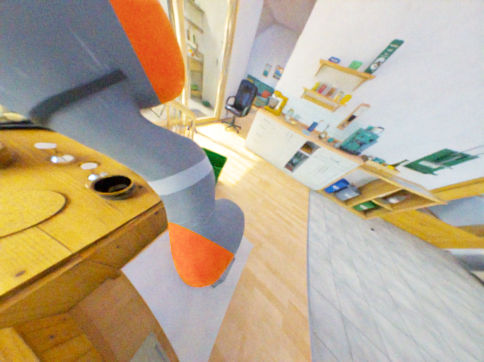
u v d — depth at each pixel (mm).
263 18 4813
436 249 2572
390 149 2165
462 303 1941
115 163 706
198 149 246
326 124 2326
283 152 2466
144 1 166
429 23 1670
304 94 2275
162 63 185
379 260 1926
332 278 1481
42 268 432
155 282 514
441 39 1683
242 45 2693
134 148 179
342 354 1136
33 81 142
